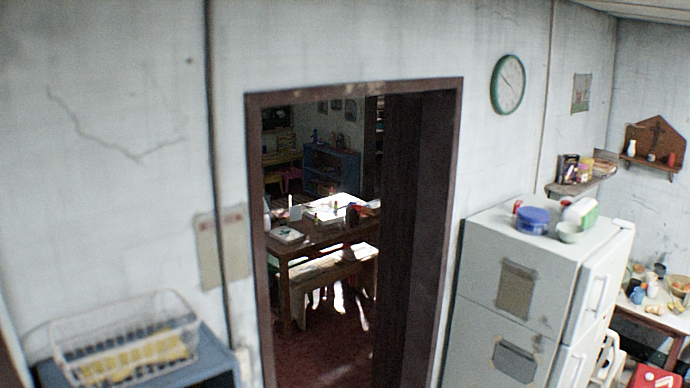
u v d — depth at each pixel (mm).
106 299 1097
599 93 2782
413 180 2121
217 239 1272
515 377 1914
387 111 2156
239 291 1368
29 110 865
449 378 2243
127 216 1086
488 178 2091
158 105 1066
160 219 1148
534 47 2085
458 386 2203
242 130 1235
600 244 1740
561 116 2453
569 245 1722
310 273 3570
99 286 1077
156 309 1201
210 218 1241
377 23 1431
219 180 1213
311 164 6423
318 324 3677
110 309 1111
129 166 1059
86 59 921
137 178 1080
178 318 1166
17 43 806
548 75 2222
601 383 2320
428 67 1636
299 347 3391
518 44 1985
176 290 1157
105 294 1093
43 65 859
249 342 1444
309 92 1328
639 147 2853
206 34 1093
